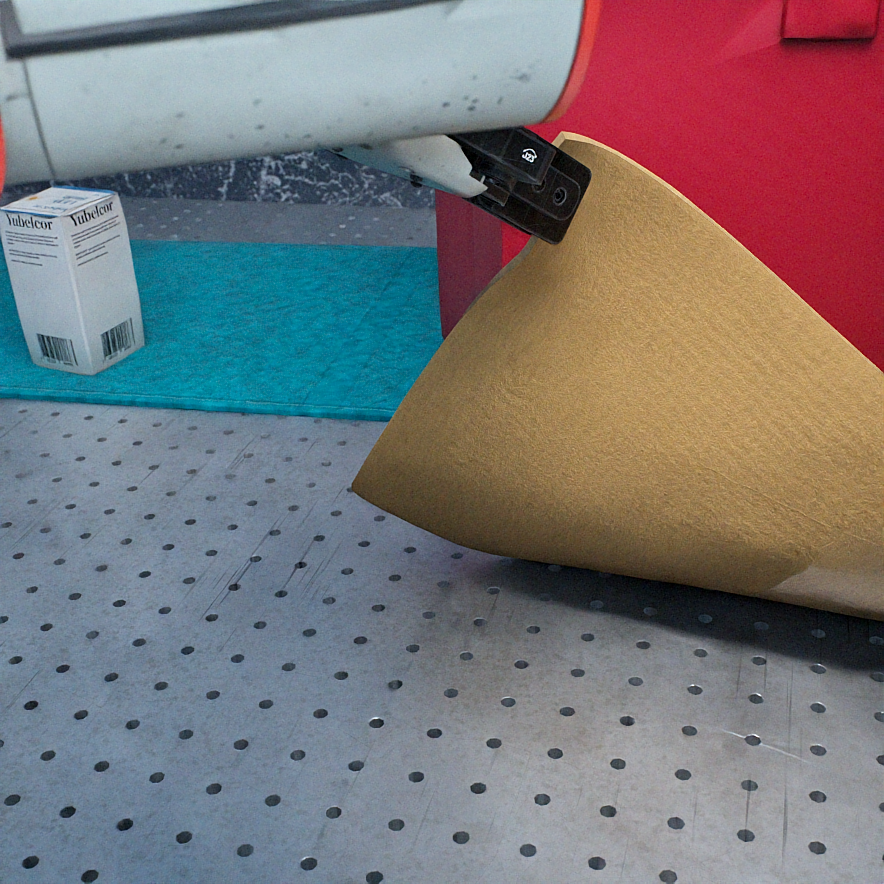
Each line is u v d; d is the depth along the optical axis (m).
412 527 0.602
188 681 0.500
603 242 0.458
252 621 0.536
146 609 0.548
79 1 0.181
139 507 0.633
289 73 0.200
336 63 0.200
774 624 0.516
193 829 0.425
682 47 0.463
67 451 0.696
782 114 0.481
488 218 0.541
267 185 1.137
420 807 0.429
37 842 0.422
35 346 0.792
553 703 0.477
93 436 0.712
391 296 0.888
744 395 0.442
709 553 0.475
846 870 0.394
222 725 0.474
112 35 0.179
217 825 0.426
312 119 0.212
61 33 0.177
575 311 0.472
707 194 0.495
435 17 0.198
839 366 0.419
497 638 0.517
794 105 0.480
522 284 0.467
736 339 0.440
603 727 0.463
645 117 0.476
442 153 0.346
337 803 0.433
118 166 0.214
